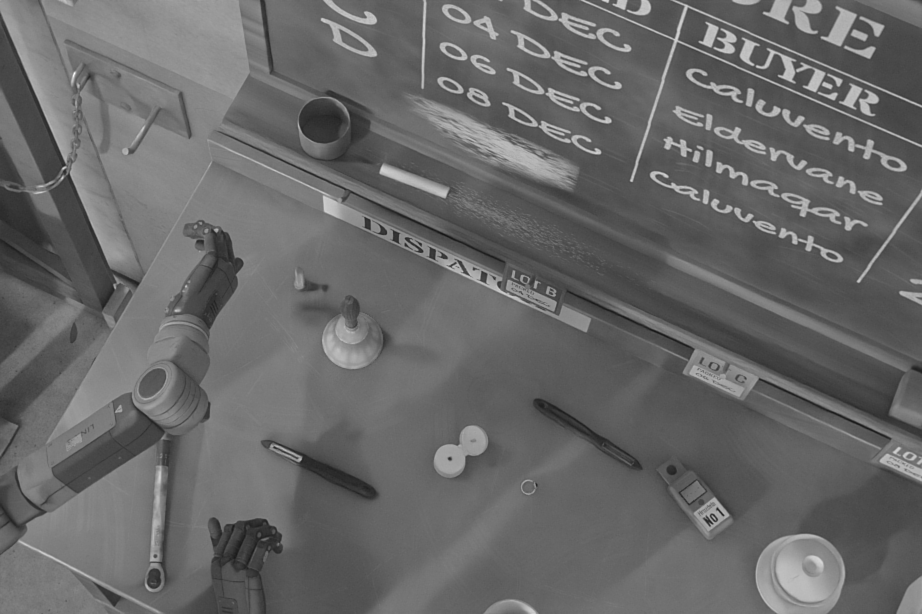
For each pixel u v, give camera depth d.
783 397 2.199
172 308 2.001
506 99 1.818
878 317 1.864
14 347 3.214
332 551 2.194
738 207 1.789
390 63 1.871
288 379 2.275
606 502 2.220
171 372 1.930
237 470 2.231
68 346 3.216
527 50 1.702
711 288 1.973
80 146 2.698
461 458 2.219
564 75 1.712
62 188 2.693
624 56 1.625
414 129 1.995
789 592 2.104
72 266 2.981
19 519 2.012
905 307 1.813
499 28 1.689
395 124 2.008
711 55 1.551
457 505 2.217
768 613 2.171
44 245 3.194
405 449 2.243
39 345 3.216
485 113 1.871
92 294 3.092
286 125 2.042
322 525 2.206
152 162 2.605
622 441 2.249
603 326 2.248
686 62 1.582
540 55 1.699
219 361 2.284
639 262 1.984
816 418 2.190
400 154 2.030
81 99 2.388
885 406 1.924
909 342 1.883
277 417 2.257
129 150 2.315
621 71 1.652
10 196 2.968
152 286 2.320
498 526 2.208
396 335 2.298
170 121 2.389
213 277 2.029
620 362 2.287
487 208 2.006
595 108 1.743
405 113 1.968
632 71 1.642
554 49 1.675
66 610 3.041
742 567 2.191
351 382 2.275
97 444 1.944
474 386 2.274
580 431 2.241
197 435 2.247
